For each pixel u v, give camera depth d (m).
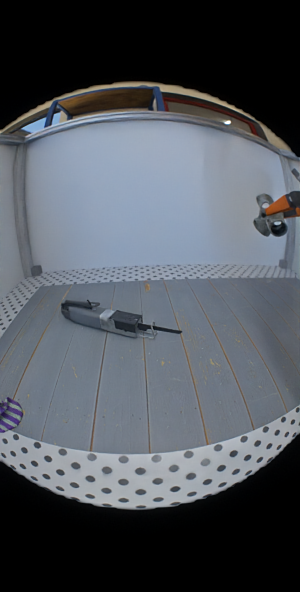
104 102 0.699
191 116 0.485
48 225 0.736
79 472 0.165
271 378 0.282
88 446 0.210
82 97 0.533
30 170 0.616
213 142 0.572
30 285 0.711
